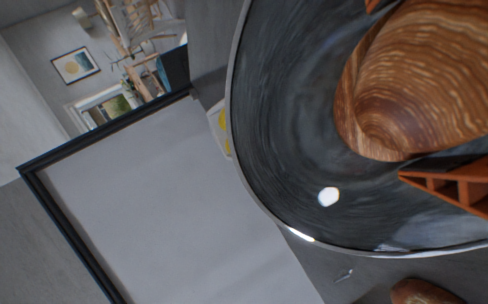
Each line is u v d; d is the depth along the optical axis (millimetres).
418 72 50
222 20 378
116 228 683
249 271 762
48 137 2753
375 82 56
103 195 679
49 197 635
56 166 658
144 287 695
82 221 667
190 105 742
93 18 3528
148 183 706
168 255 711
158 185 712
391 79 54
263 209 134
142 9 1758
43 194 616
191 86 703
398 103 55
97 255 669
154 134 715
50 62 3389
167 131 723
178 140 724
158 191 712
